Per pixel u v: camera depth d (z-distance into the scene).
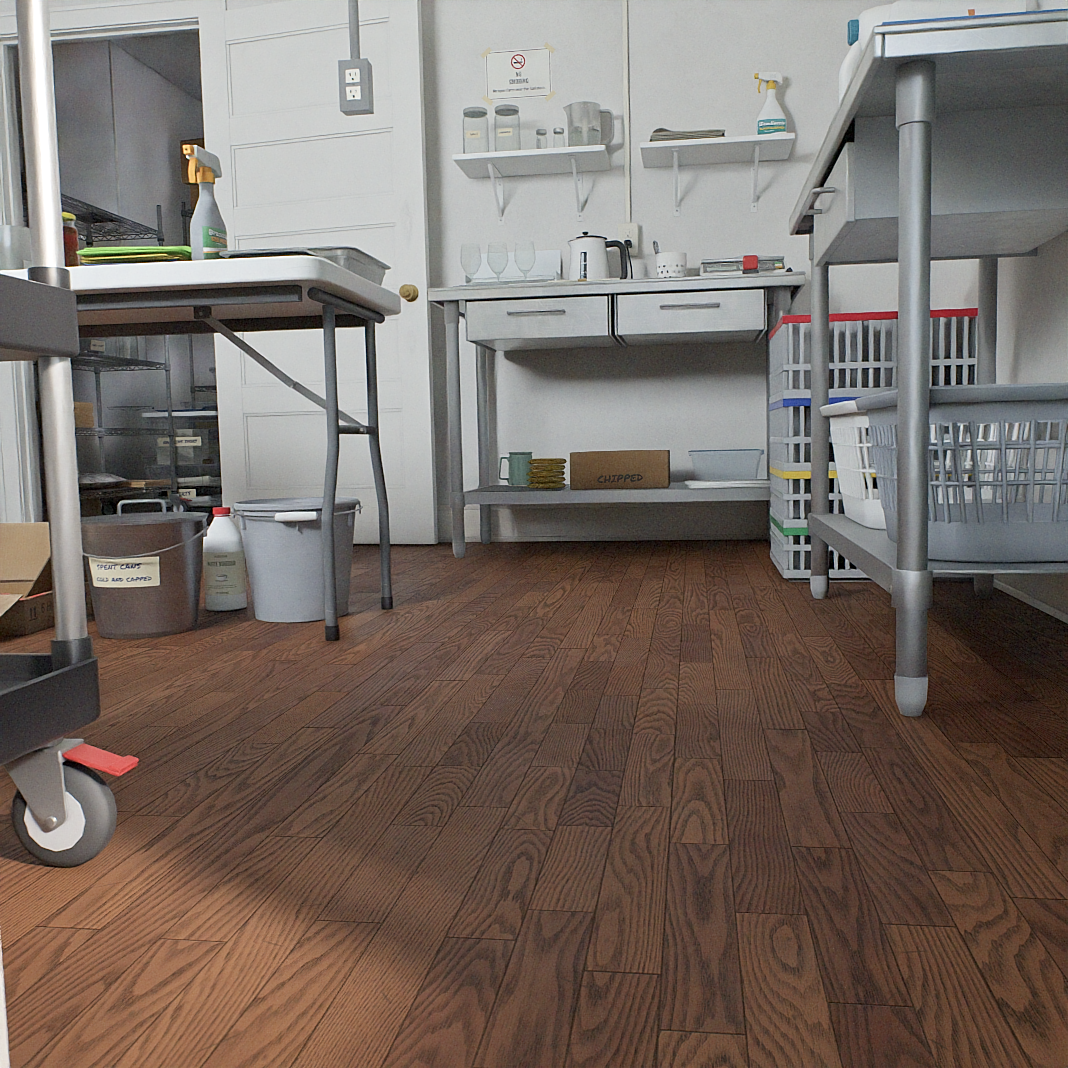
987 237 1.917
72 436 0.979
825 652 1.893
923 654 1.443
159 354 6.788
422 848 1.023
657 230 3.936
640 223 3.942
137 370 5.928
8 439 4.377
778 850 0.997
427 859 0.996
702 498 3.432
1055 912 0.856
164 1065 0.673
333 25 3.909
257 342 4.123
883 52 1.338
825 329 2.449
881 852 0.987
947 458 2.397
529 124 3.969
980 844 1.000
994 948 0.799
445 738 1.401
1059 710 1.468
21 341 0.889
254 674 1.821
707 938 0.826
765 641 2.007
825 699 1.559
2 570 2.558
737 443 3.963
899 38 1.332
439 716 1.514
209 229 2.045
